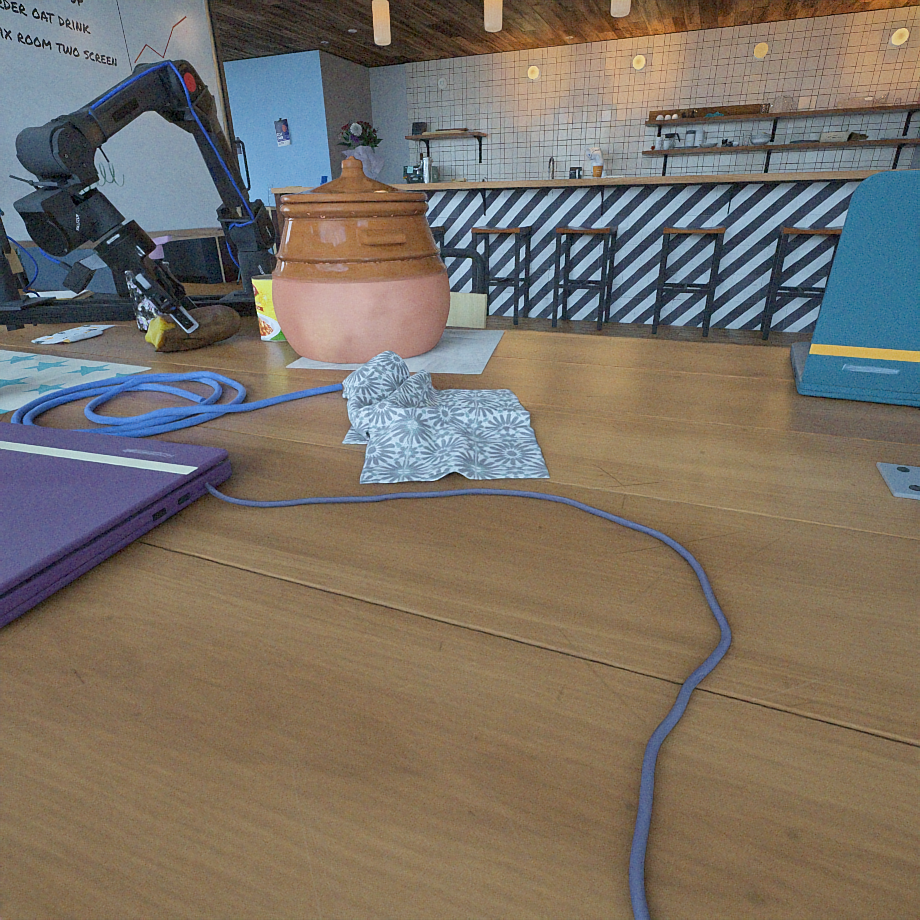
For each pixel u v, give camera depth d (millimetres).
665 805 221
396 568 366
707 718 257
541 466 497
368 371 657
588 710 262
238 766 239
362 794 227
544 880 197
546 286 4949
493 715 261
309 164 7052
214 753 245
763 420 595
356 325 777
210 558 381
